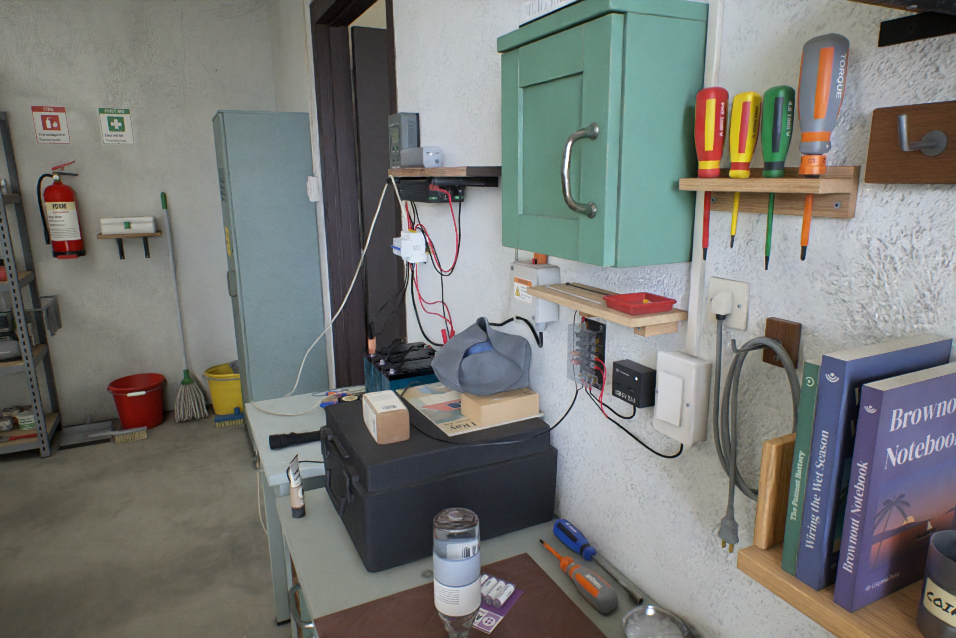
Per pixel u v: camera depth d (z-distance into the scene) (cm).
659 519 96.2
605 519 109.4
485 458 112.5
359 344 304.3
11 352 313.0
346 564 108.9
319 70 270.7
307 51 281.9
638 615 93.8
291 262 302.6
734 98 69.0
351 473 106.9
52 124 331.3
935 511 54.0
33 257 339.5
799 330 69.8
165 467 310.5
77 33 328.2
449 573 81.5
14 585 221.4
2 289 300.4
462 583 81.9
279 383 312.0
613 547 108.2
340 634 92.1
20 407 351.0
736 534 77.0
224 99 365.2
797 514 54.8
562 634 91.7
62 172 329.0
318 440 160.2
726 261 78.7
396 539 106.5
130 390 346.1
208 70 358.5
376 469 103.2
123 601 212.5
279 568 196.2
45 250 341.3
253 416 176.8
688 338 84.8
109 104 340.8
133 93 344.6
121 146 347.2
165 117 353.7
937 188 56.0
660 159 77.4
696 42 76.3
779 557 58.7
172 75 351.1
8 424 332.4
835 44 58.1
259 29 365.9
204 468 309.0
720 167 77.8
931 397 49.9
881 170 58.5
